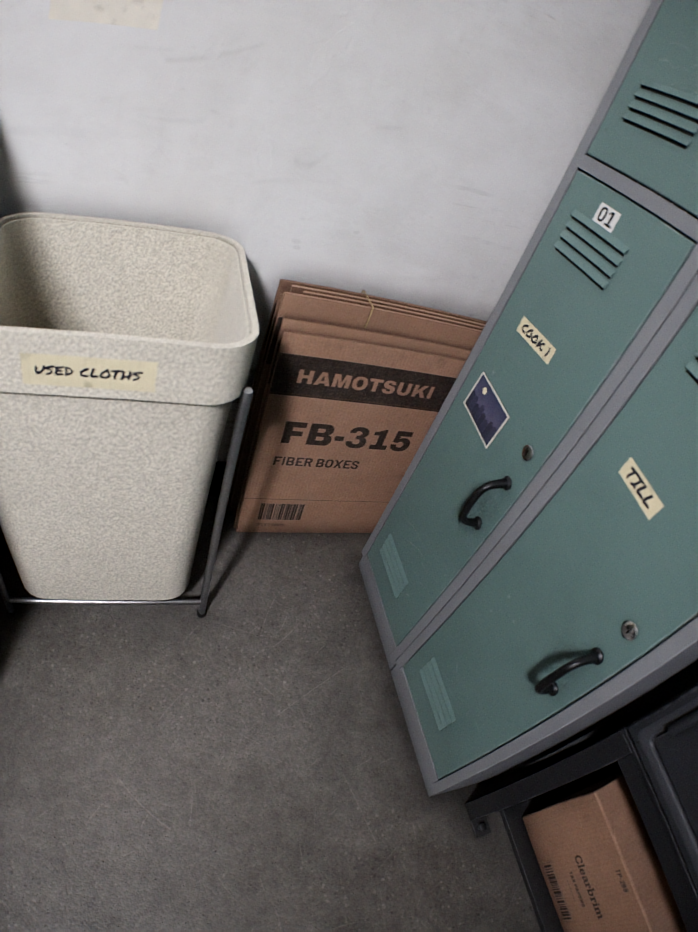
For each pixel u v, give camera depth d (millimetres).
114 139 605
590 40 626
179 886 621
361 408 992
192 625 947
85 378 499
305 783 806
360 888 701
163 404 567
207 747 796
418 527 932
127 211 689
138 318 788
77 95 543
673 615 453
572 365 601
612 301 539
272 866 689
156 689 835
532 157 775
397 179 764
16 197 614
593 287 566
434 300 961
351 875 713
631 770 552
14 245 621
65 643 826
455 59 630
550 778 675
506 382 720
